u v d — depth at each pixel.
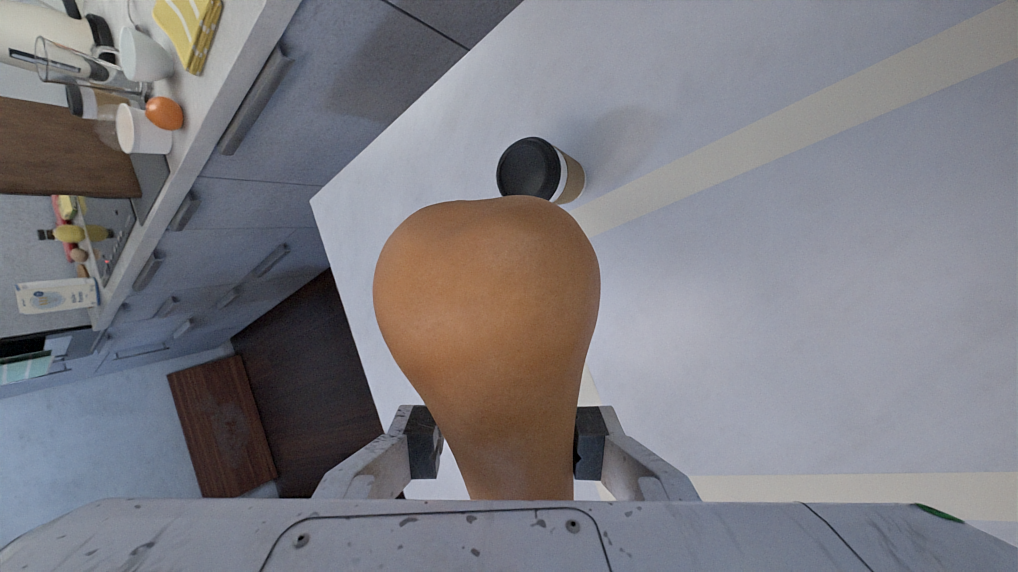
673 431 0.406
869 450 0.317
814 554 0.071
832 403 0.326
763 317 0.346
